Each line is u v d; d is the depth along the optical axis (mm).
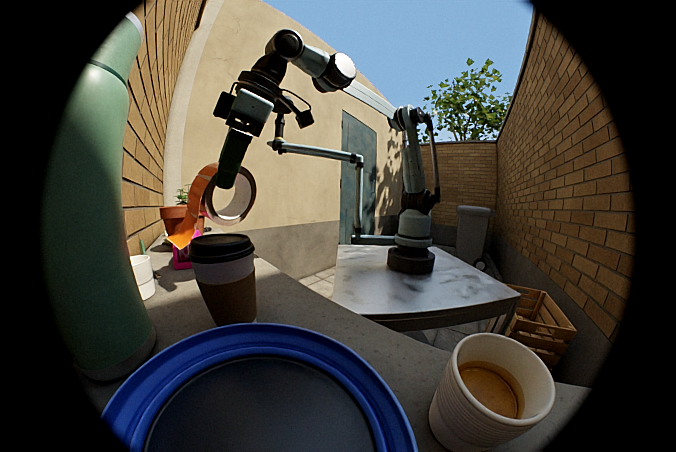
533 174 883
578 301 281
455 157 2775
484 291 310
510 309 268
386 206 3036
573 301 314
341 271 465
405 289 359
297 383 98
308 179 1602
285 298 227
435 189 445
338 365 110
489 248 2543
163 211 321
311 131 1520
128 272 80
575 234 376
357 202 485
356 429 64
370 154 2401
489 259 2221
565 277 416
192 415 51
